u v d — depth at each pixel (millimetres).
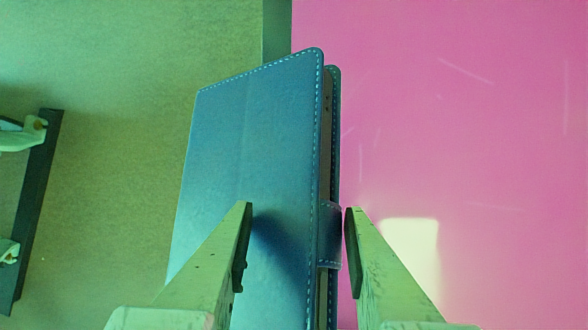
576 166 339
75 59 1315
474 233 357
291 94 143
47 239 1390
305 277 115
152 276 1335
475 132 350
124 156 1315
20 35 1341
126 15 1272
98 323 1385
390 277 96
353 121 366
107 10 1282
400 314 84
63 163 1355
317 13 364
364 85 362
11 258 1283
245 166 146
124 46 1282
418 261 367
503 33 339
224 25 1222
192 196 159
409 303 88
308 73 141
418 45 352
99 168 1334
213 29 1229
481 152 350
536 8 334
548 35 334
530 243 350
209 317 78
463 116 350
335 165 138
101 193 1341
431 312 85
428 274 367
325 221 122
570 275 347
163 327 74
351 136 368
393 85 358
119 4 1273
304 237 120
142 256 1335
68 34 1312
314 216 120
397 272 98
